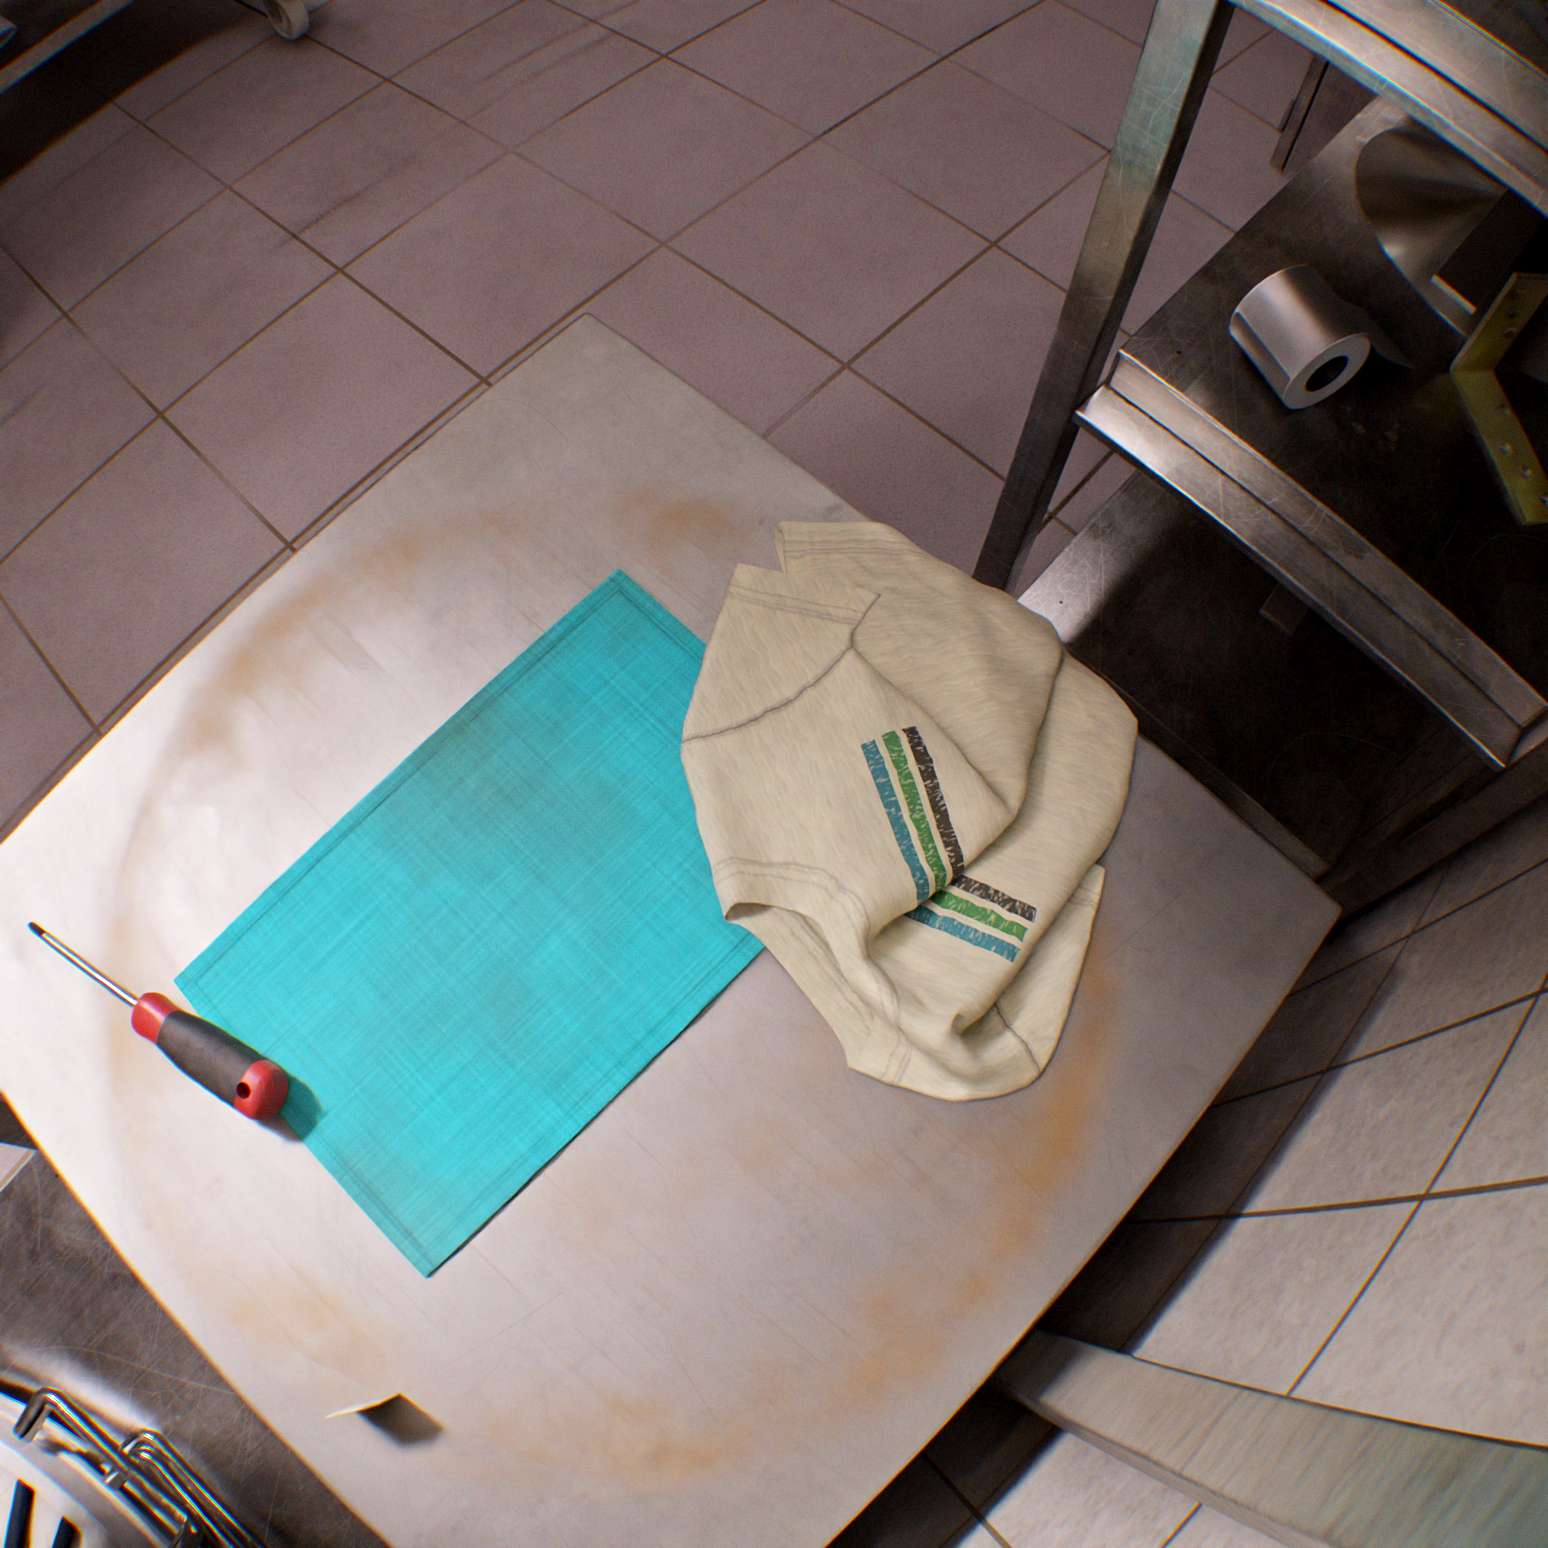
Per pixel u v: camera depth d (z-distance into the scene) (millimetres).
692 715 690
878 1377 564
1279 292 669
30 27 1340
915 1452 549
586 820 668
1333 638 1042
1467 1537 188
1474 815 721
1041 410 777
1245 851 671
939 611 712
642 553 733
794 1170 604
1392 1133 552
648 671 701
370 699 695
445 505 744
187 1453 778
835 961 643
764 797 672
